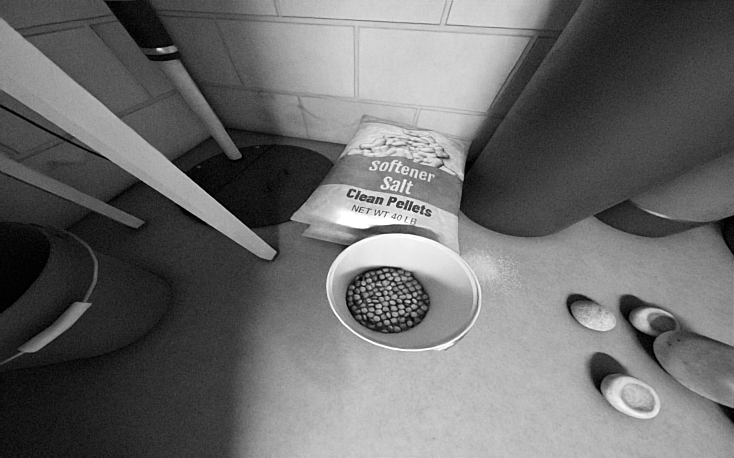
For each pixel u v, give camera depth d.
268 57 0.646
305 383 0.391
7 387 0.385
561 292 0.499
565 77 0.316
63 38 0.496
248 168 0.766
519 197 0.476
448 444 0.343
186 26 0.625
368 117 0.686
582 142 0.338
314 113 0.784
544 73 0.350
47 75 0.148
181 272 0.526
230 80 0.747
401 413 0.366
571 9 0.424
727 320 0.462
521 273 0.528
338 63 0.614
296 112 0.799
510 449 0.340
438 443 0.343
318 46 0.588
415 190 0.446
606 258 0.556
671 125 0.276
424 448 0.340
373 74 0.618
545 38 0.468
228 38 0.626
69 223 0.610
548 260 0.551
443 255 0.365
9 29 0.130
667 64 0.241
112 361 0.411
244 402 0.374
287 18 0.552
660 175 0.349
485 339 0.437
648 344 0.432
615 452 0.338
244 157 0.797
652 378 0.398
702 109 0.254
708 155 0.310
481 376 0.398
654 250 0.571
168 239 0.587
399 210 0.434
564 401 0.376
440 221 0.444
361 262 0.438
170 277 0.518
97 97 0.577
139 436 0.347
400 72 0.596
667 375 0.401
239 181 0.722
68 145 0.558
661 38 0.233
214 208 0.318
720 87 0.235
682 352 0.368
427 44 0.527
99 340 0.360
